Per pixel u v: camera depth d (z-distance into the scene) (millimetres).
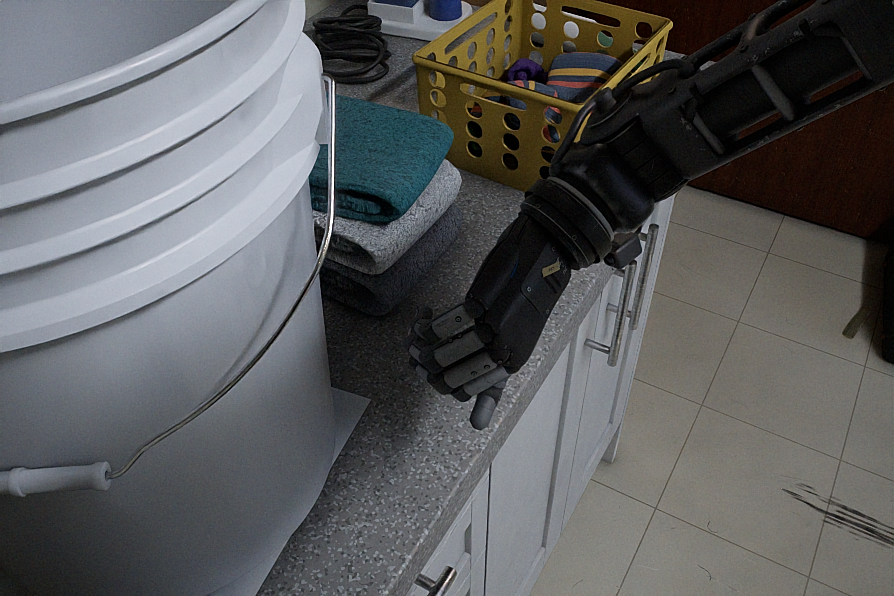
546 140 777
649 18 872
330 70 1033
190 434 404
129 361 351
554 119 862
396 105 966
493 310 469
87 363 339
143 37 513
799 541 1527
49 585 477
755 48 420
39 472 367
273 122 354
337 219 656
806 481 1625
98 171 281
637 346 1399
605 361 1211
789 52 421
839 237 2200
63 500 399
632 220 492
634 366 1454
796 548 1516
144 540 442
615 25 2177
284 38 353
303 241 434
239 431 432
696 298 2027
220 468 437
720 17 2016
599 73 888
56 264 301
